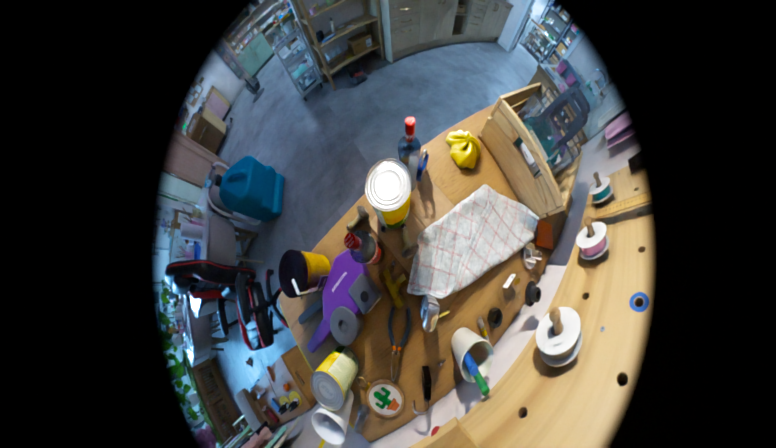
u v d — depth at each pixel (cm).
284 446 40.9
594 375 5.3
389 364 29.8
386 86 131.1
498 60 138.8
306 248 121.6
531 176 23.8
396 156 125.6
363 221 31.3
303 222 122.9
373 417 28.9
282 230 122.6
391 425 28.8
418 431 25.0
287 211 123.6
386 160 21.3
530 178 24.3
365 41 101.9
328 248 31.0
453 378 29.5
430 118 128.1
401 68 133.3
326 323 26.9
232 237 77.5
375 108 129.0
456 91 131.0
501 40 132.6
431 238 30.1
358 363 29.6
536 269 30.7
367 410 28.0
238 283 57.9
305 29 58.3
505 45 134.8
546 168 19.0
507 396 15.3
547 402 9.3
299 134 128.6
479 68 135.3
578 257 17.4
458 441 10.4
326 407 19.5
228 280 53.8
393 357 28.3
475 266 29.4
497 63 137.9
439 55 135.9
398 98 129.7
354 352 29.9
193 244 43.6
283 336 117.1
